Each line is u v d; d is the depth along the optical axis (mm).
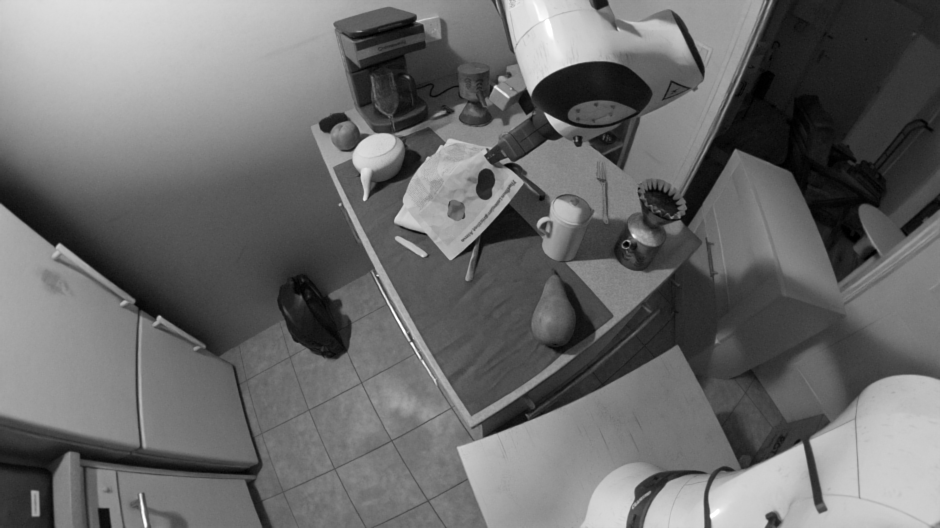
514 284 584
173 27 469
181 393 822
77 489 286
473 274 596
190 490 641
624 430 394
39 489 220
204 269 1021
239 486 885
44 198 434
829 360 801
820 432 119
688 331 1275
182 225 849
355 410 1262
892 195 1378
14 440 218
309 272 1414
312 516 967
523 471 372
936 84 1104
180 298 1013
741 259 960
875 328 599
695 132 1126
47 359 345
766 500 127
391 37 653
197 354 1048
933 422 53
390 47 672
